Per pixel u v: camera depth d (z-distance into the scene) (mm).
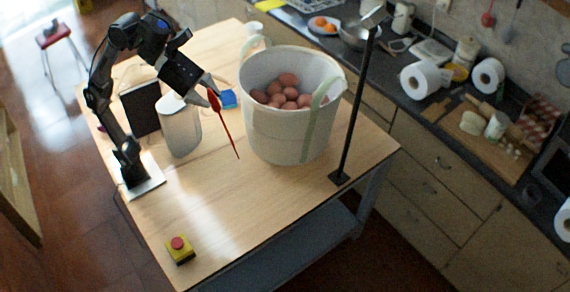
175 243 1017
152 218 1154
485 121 1299
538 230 1116
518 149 1272
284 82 1363
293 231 1764
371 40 852
